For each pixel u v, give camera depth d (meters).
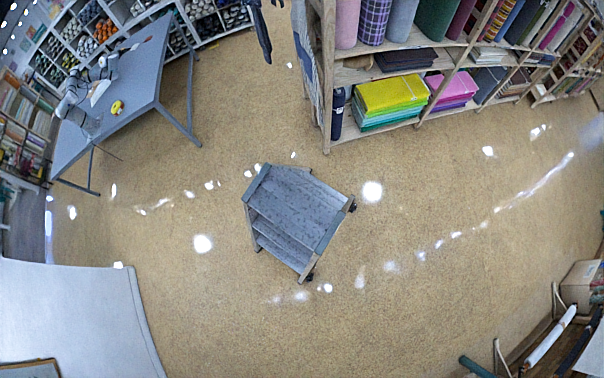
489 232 1.544
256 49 2.211
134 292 1.527
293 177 1.228
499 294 1.382
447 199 1.655
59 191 2.014
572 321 0.811
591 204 1.385
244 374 1.387
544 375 0.633
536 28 0.670
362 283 1.546
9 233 2.005
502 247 1.492
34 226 1.920
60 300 0.691
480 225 1.570
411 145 1.796
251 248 1.665
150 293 1.595
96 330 0.909
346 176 1.763
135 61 1.341
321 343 1.442
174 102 2.111
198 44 2.171
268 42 1.133
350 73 1.048
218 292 1.585
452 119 1.842
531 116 1.812
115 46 1.555
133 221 1.786
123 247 1.722
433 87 1.445
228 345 1.463
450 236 1.576
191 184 1.836
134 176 1.915
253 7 0.825
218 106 2.031
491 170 1.685
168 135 1.999
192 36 2.150
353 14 0.668
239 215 1.737
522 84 1.459
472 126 1.813
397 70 1.028
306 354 1.423
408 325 1.425
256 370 1.397
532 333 1.175
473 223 1.582
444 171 1.718
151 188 1.860
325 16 0.632
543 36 0.696
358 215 1.679
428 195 1.677
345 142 1.838
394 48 0.851
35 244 1.820
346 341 1.434
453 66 1.045
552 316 1.160
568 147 1.658
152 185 1.867
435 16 0.723
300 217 0.947
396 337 1.407
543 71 1.214
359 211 1.686
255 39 2.265
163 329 1.502
